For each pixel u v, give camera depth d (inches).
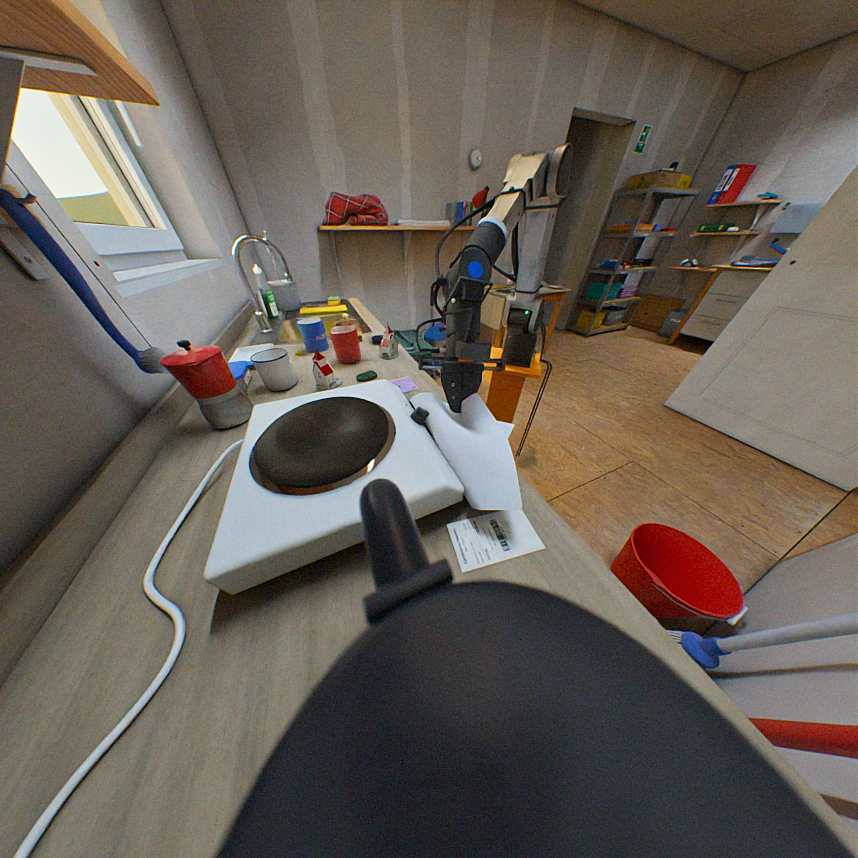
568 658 2.14
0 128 10.14
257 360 22.19
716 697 7.39
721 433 67.48
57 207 14.89
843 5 68.52
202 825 5.87
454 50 62.97
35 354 11.80
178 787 6.28
